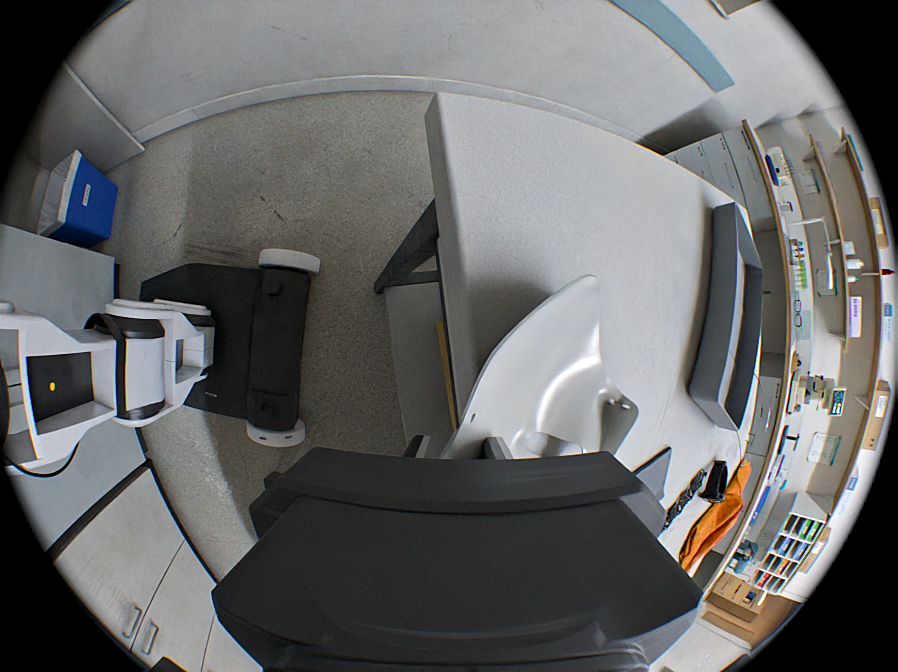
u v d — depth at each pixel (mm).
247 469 873
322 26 560
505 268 160
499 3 540
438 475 69
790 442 753
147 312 289
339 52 718
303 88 857
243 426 877
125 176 647
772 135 662
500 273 159
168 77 437
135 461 566
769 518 744
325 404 972
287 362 761
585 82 954
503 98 1134
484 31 692
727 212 225
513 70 929
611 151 190
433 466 74
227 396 721
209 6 254
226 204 846
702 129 1072
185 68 452
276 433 744
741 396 244
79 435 118
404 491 61
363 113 985
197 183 797
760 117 642
